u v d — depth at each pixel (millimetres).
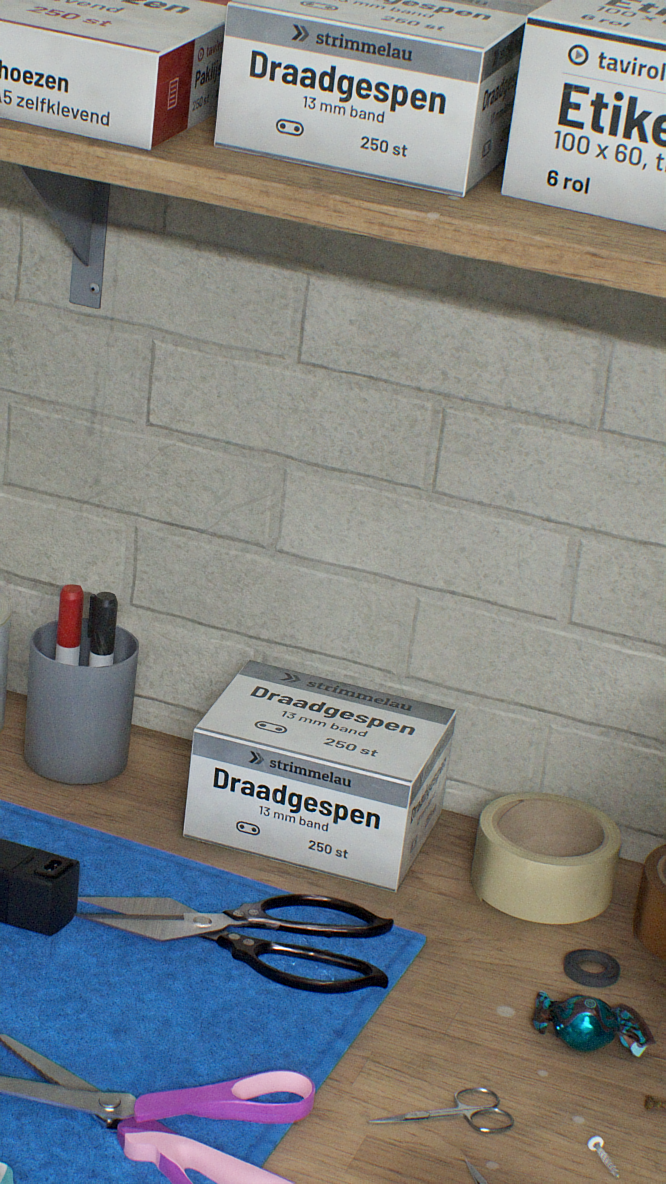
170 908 1887
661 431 1880
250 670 2039
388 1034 1794
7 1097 1695
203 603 2073
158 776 2068
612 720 1979
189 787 1974
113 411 2038
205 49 1708
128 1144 1648
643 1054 1797
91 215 1976
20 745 2093
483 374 1914
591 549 1934
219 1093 1691
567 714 1991
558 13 1606
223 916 1879
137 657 2033
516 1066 1774
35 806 2015
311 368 1962
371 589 2013
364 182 1648
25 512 2102
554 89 1609
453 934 1907
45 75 1681
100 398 2038
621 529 1919
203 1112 1684
